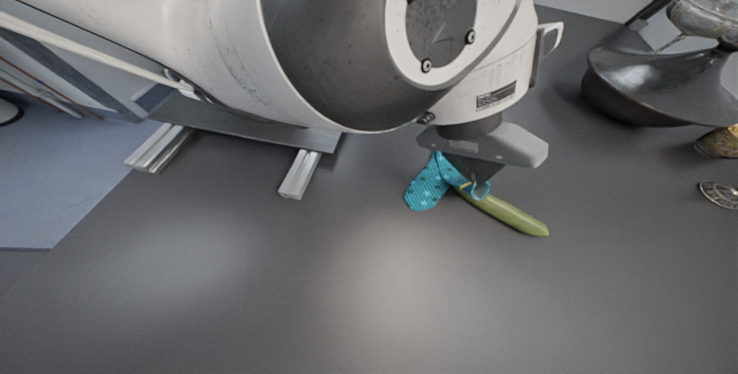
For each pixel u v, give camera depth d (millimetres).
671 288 335
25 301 233
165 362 223
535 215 371
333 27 54
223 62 89
